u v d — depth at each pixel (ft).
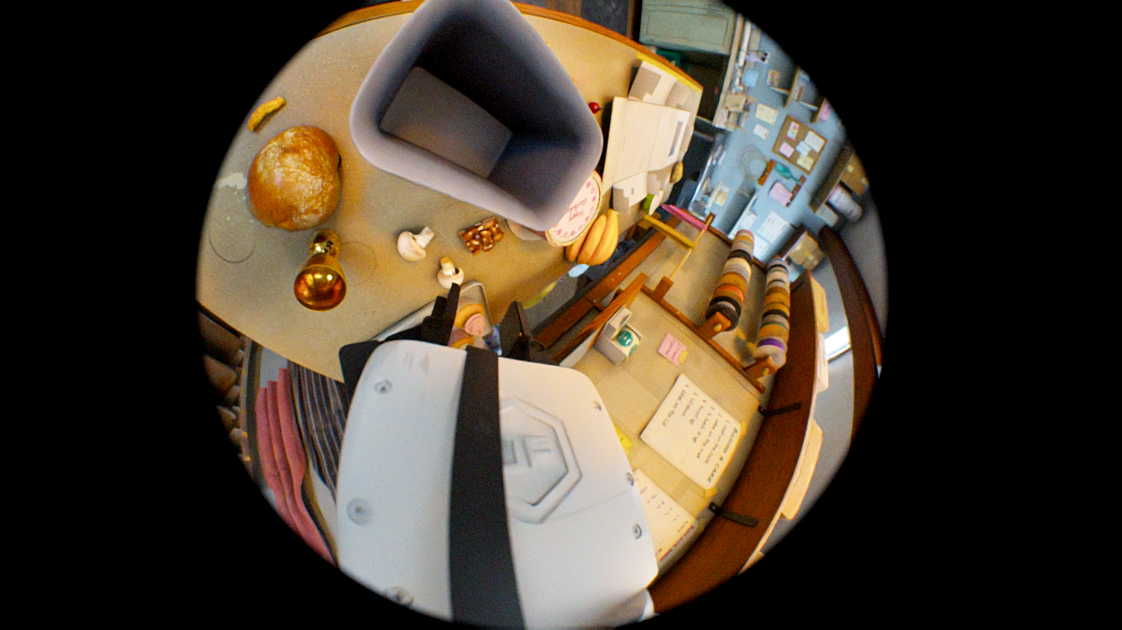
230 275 0.227
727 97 2.313
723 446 1.072
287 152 0.202
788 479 0.439
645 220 3.189
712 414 1.255
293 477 0.532
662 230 2.320
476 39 0.239
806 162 2.301
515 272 1.542
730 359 1.476
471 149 0.724
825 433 0.939
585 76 0.751
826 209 2.138
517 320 0.439
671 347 1.664
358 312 0.795
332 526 0.474
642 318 1.861
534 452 0.165
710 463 1.016
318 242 0.453
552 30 0.469
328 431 0.925
